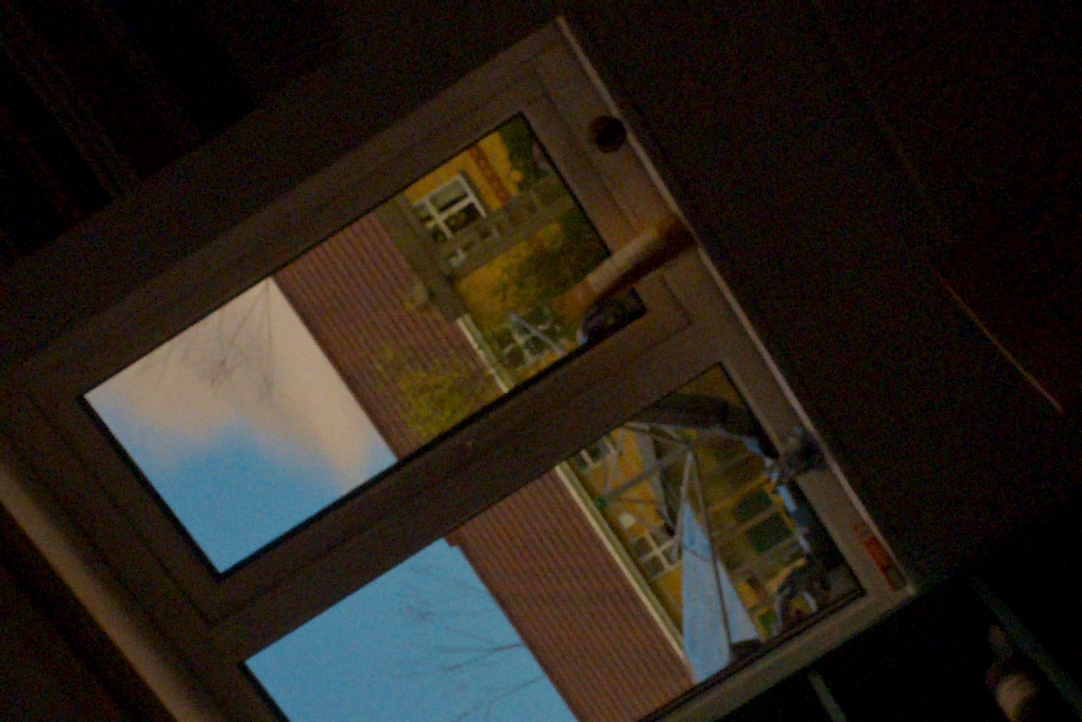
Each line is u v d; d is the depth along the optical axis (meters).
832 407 2.651
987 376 2.661
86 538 2.785
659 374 2.800
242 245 2.679
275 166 2.468
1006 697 2.466
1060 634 2.742
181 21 2.386
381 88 2.452
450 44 2.444
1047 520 2.685
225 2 2.386
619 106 2.496
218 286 2.710
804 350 2.621
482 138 2.696
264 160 2.465
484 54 2.453
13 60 2.374
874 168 2.553
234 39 2.400
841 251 2.583
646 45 2.471
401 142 2.659
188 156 2.453
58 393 2.733
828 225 2.570
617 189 2.709
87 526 2.779
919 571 2.750
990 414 2.679
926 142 2.462
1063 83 2.457
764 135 2.523
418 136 2.656
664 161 2.525
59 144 2.432
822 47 2.496
